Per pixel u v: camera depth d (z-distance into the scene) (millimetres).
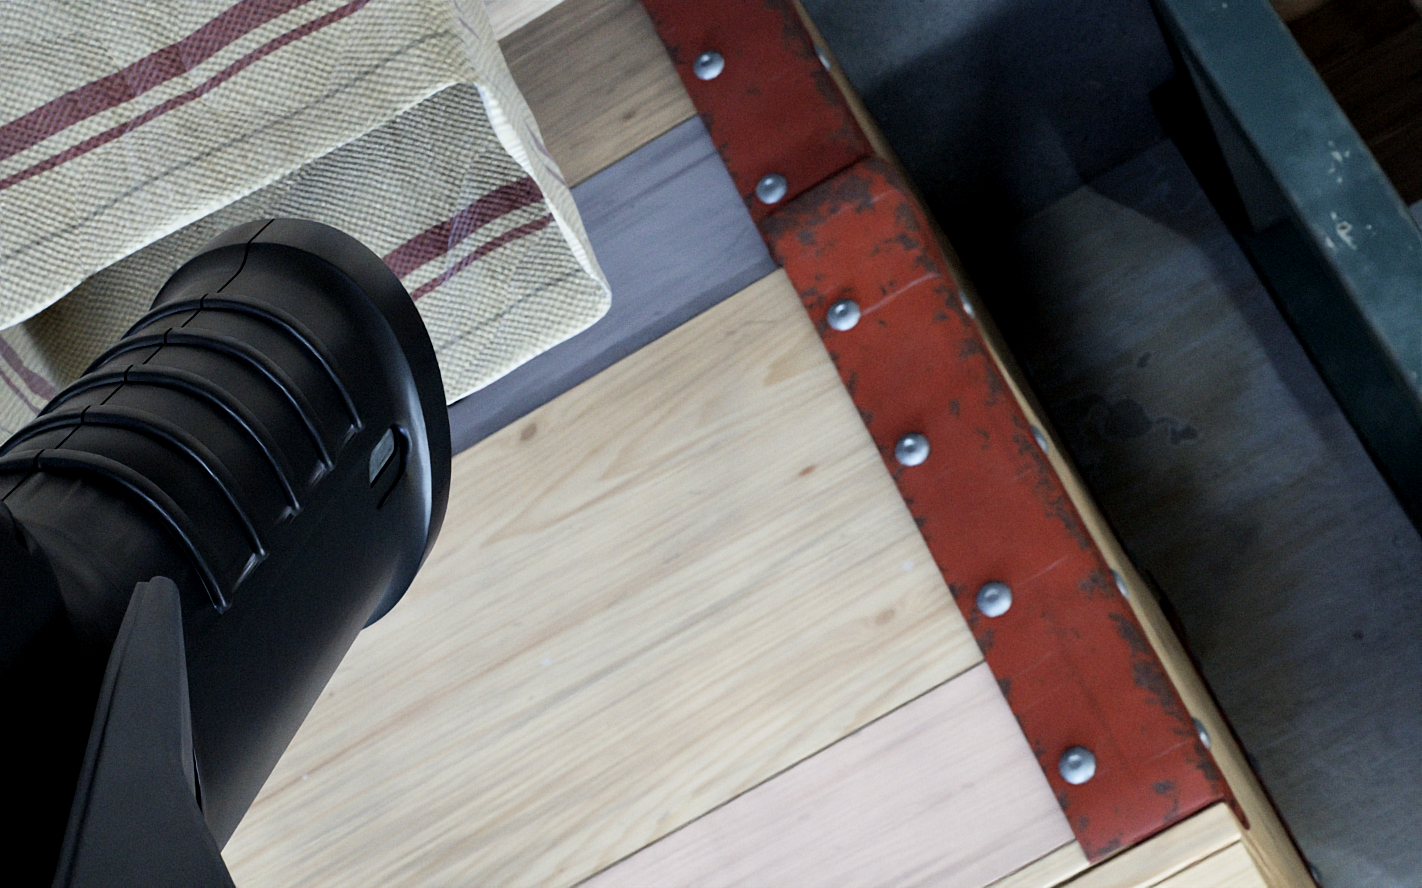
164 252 591
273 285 296
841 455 1479
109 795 187
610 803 1449
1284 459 2287
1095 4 2227
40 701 200
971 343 1475
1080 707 1373
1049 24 2224
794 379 1507
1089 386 2377
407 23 487
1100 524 1860
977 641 1406
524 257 569
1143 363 2367
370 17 492
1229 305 2359
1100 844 1343
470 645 1516
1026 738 1377
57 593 204
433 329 570
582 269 563
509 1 609
